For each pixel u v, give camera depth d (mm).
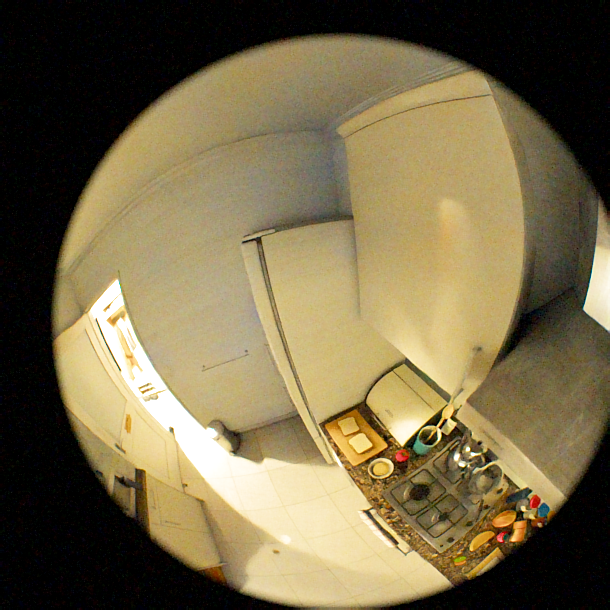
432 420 768
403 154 286
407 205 365
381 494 586
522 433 128
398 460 720
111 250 396
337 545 621
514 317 249
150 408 1722
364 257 610
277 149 832
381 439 850
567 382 90
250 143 683
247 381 1546
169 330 1019
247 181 880
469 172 186
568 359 103
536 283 322
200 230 885
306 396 875
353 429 912
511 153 77
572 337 104
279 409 1869
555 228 166
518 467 101
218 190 812
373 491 609
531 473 67
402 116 198
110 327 1189
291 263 584
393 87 205
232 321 1275
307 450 1622
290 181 1014
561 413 78
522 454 105
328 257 631
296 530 772
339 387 949
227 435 1459
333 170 1087
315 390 882
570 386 81
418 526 356
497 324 265
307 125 658
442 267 354
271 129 601
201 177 682
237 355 1402
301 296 650
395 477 658
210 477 1126
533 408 134
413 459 725
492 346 285
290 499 1110
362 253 612
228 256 1071
